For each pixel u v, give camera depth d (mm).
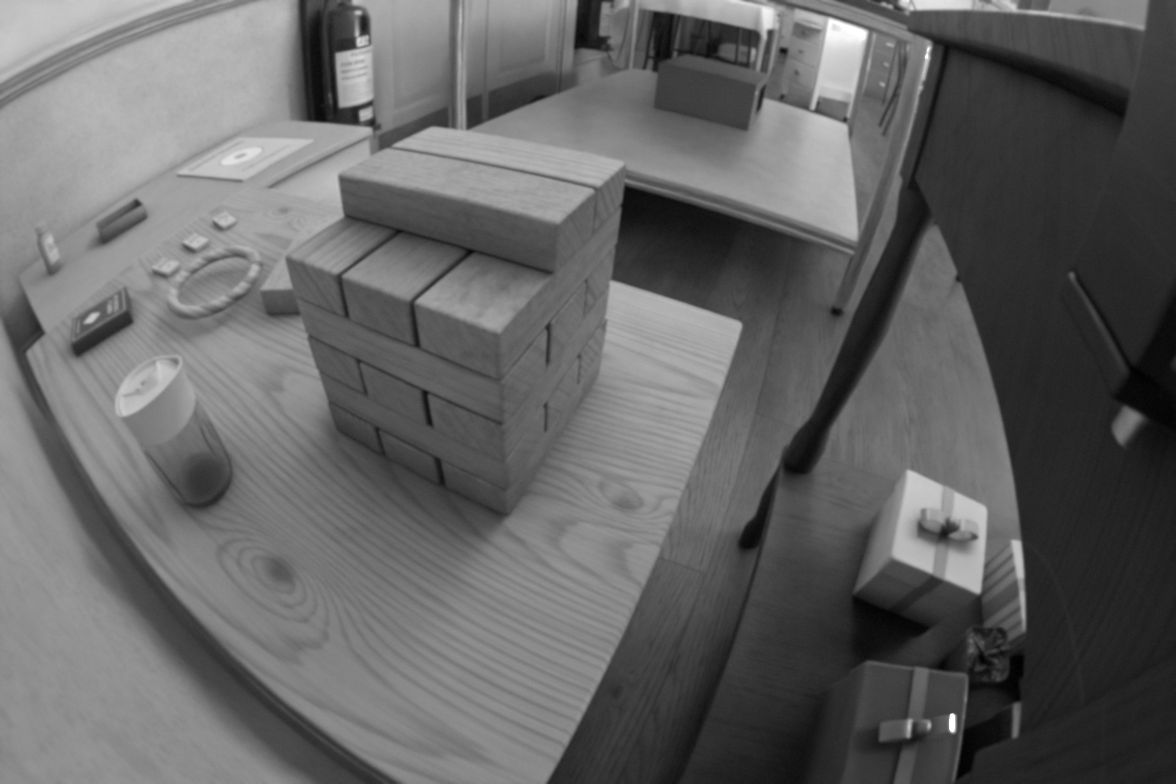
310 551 285
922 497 510
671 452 374
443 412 279
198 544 268
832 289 1448
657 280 1390
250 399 373
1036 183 159
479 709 226
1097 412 96
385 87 1548
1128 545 63
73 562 173
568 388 352
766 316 1309
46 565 124
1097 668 54
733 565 782
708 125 1827
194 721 144
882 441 1000
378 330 264
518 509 329
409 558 293
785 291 1410
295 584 265
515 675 244
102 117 671
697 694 613
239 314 454
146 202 760
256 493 309
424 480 339
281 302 449
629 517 330
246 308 461
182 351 405
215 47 885
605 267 346
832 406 584
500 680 241
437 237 279
